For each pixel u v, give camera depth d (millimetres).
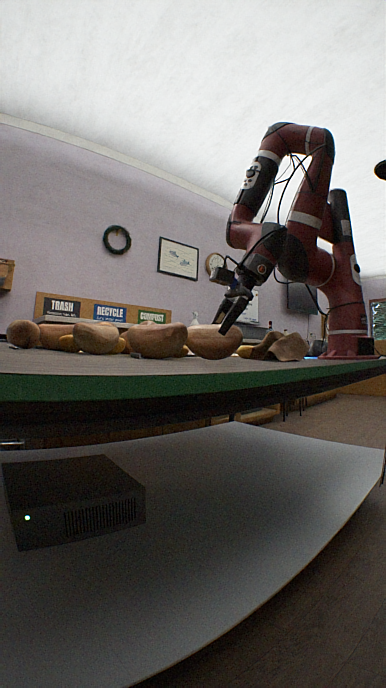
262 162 805
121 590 429
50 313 2004
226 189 3102
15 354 399
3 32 993
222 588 454
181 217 2937
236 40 1250
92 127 2061
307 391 448
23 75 1385
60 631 281
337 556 737
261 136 2166
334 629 412
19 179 1882
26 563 447
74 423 209
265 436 1697
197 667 342
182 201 2964
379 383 4220
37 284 1971
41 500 575
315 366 453
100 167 2357
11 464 741
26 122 1854
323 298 4988
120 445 1440
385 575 571
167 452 1388
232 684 287
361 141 2004
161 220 2767
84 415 222
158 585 459
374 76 1308
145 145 2351
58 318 1536
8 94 1524
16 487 609
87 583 433
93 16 1041
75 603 364
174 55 1386
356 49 1142
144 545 611
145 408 254
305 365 479
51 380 192
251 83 1597
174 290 2807
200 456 1348
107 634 300
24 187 1911
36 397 183
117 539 624
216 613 377
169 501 875
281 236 716
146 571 505
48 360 339
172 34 1222
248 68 1466
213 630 330
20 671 167
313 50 1236
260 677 301
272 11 1012
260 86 1616
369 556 693
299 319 4328
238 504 861
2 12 851
